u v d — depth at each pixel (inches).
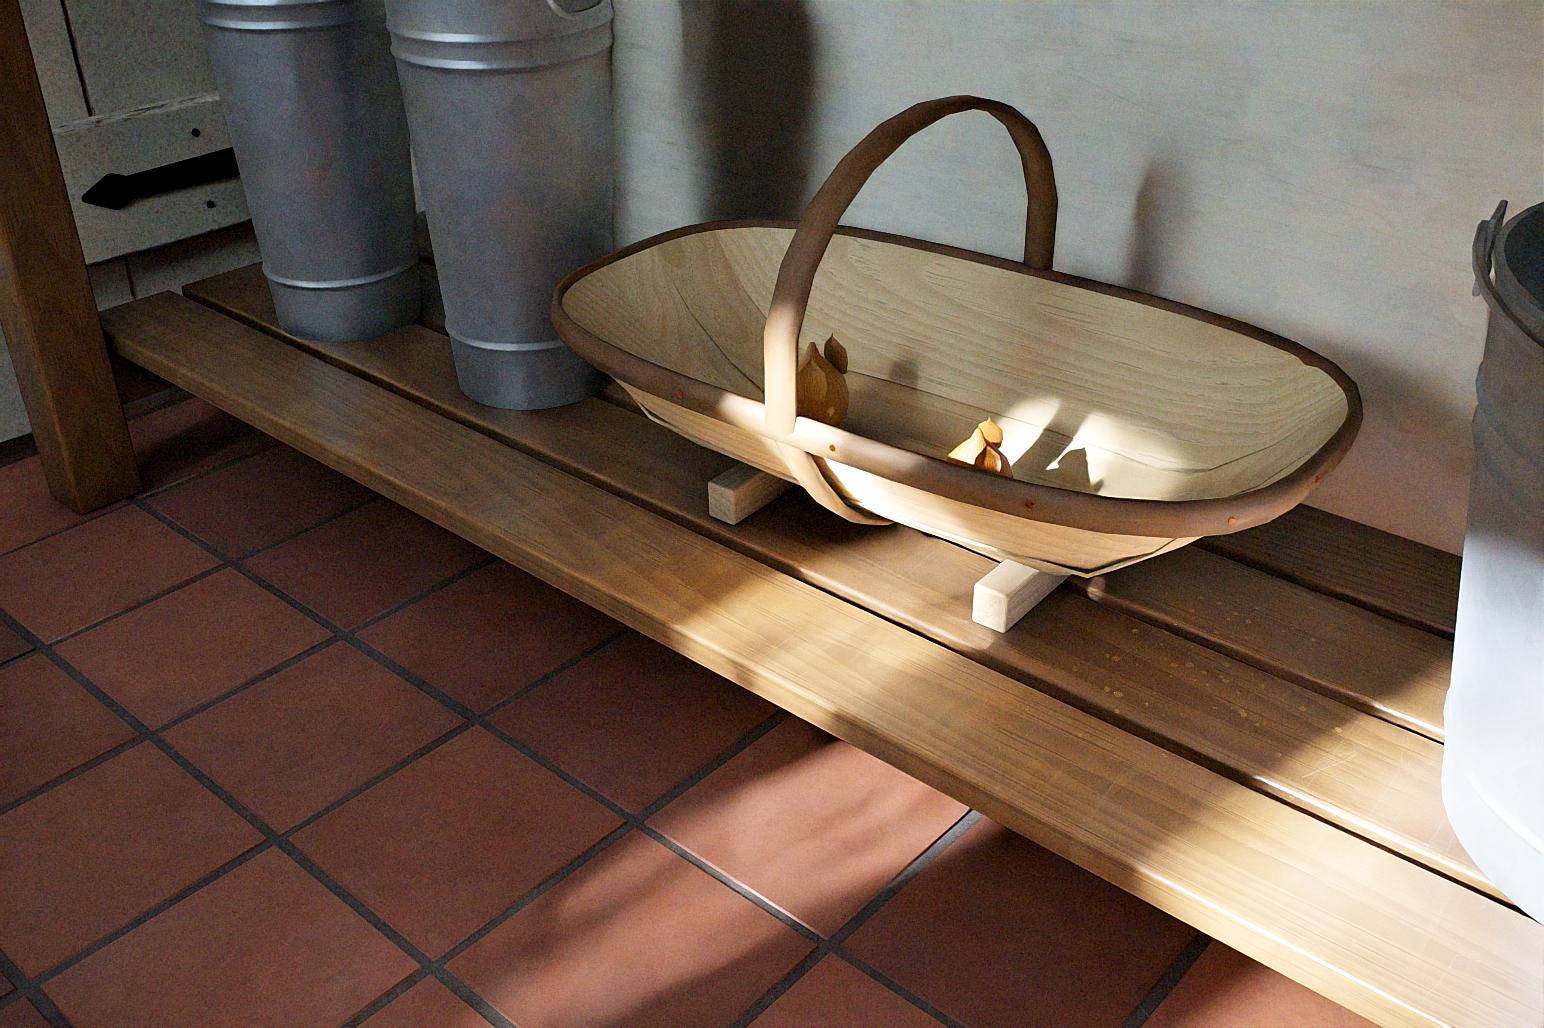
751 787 38.22
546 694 41.80
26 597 46.57
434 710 41.23
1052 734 30.47
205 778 38.95
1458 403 38.35
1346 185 38.12
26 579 47.50
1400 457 39.98
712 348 41.21
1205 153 40.39
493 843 36.55
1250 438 34.73
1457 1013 24.09
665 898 34.84
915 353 40.50
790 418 31.49
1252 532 37.34
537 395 43.86
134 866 36.03
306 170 45.46
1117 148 42.12
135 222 55.03
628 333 39.75
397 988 32.67
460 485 40.08
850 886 35.09
